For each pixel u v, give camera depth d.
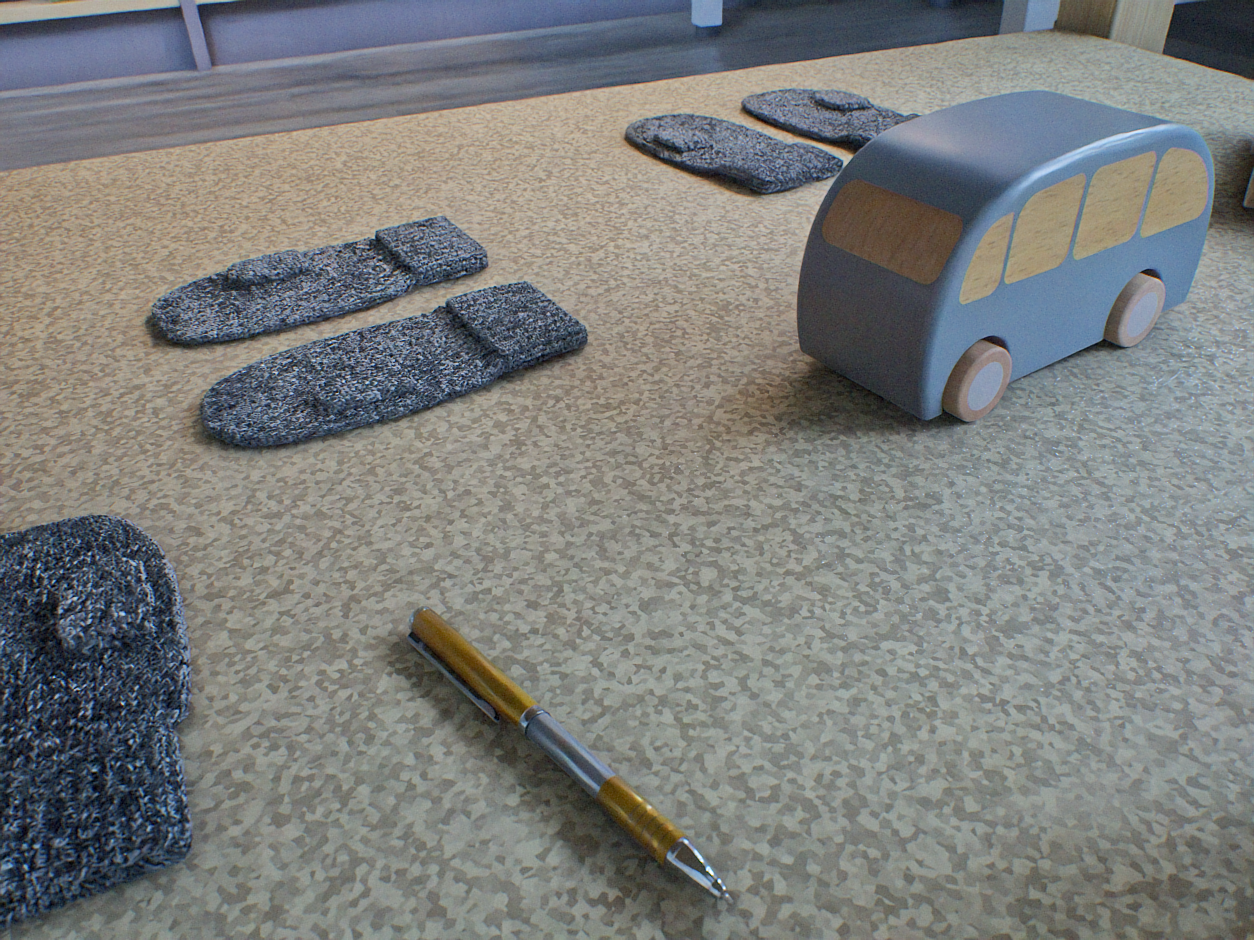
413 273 0.522
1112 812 0.259
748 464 0.388
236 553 0.353
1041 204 0.371
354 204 0.624
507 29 2.028
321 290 0.512
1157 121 0.405
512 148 0.704
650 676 0.301
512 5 2.008
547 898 0.244
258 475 0.391
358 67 1.836
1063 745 0.277
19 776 0.264
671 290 0.514
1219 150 0.663
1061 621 0.315
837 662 0.304
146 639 0.310
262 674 0.306
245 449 0.406
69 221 0.614
